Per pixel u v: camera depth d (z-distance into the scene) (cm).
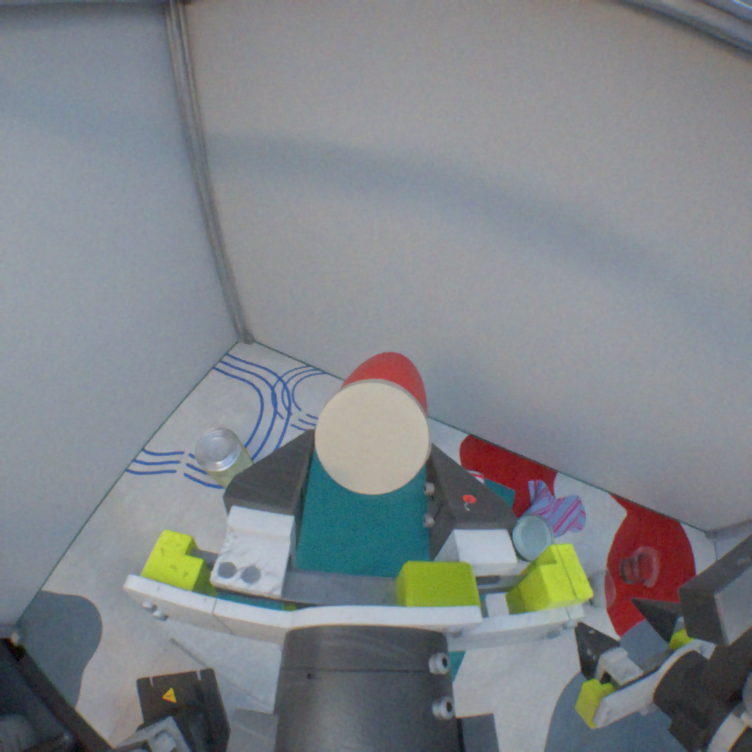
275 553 9.0
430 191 30.9
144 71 23.3
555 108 19.3
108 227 30.8
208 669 30.4
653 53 12.2
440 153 27.3
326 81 25.1
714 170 15.4
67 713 22.2
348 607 7.2
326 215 38.8
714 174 15.6
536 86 18.7
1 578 25.4
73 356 32.9
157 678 28.0
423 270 39.1
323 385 64.6
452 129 24.9
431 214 33.0
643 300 27.4
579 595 8.1
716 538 44.1
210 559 9.6
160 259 41.4
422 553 45.9
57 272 26.7
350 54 22.2
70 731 44.6
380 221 36.4
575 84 17.0
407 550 46.1
